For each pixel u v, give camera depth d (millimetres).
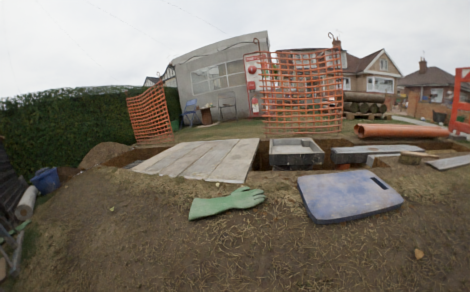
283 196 499
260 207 462
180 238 353
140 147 1969
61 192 604
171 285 206
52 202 459
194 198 561
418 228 156
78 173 1059
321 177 511
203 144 1475
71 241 245
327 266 207
